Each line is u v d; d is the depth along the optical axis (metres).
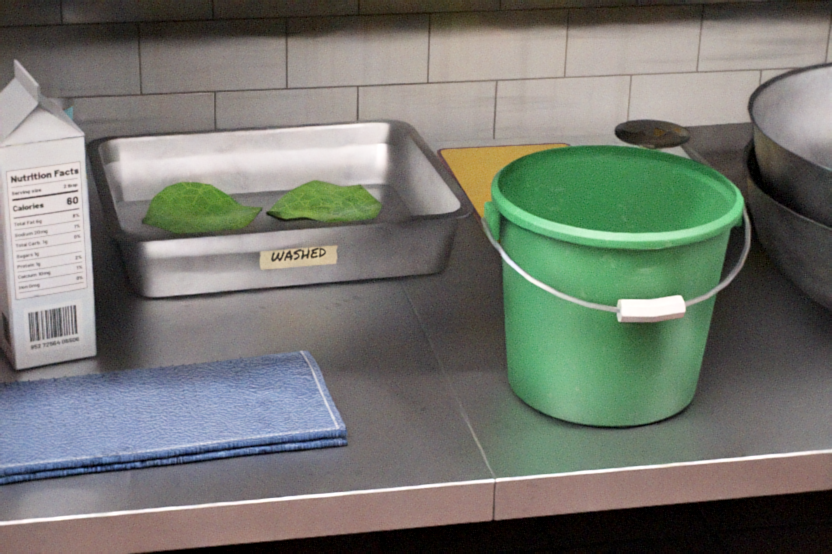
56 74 1.835
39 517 1.215
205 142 1.735
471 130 1.958
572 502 1.299
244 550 1.650
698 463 1.308
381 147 1.783
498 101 1.950
